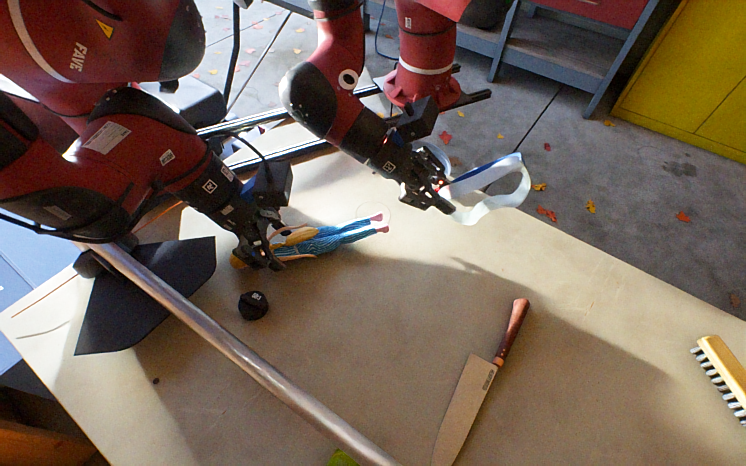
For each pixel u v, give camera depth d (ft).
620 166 6.446
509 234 2.399
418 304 2.076
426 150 2.169
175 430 1.660
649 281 2.216
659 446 1.684
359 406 1.745
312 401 1.401
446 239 2.358
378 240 2.337
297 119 1.888
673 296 2.159
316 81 1.776
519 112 7.324
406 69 2.941
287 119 3.057
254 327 1.964
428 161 2.189
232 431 1.665
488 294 2.128
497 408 1.759
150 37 1.413
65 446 3.168
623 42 7.490
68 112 1.922
